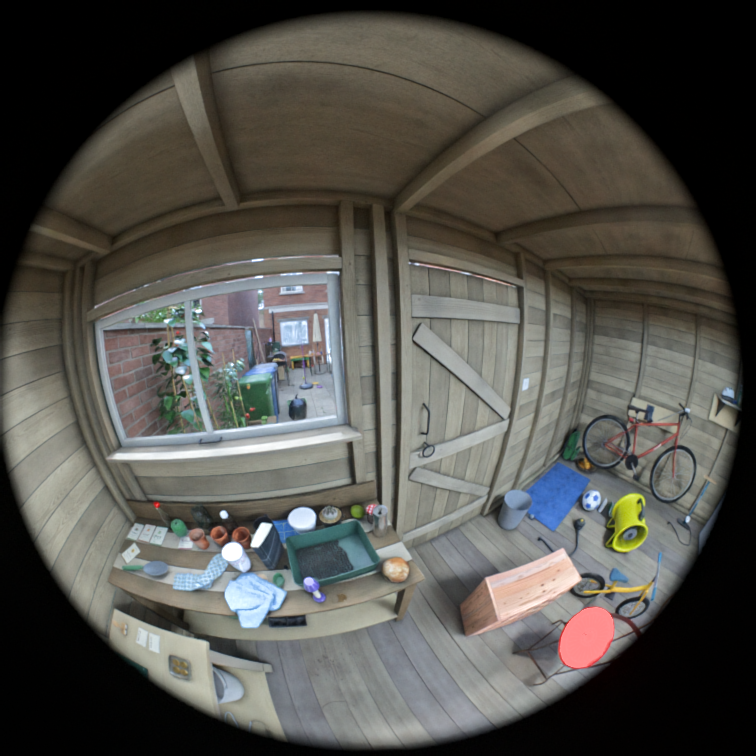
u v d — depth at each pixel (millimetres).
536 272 1107
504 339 1091
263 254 606
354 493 887
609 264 579
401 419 899
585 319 1661
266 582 448
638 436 1039
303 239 639
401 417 897
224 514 623
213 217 488
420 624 674
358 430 800
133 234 322
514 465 1536
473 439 1153
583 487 1364
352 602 428
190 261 507
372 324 806
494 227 788
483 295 967
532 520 1282
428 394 976
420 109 189
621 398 1327
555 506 1311
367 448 932
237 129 177
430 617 714
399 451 955
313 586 388
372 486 911
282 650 440
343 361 810
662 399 729
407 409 896
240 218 531
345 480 936
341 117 223
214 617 442
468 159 307
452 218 755
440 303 862
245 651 346
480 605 553
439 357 924
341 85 118
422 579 502
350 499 888
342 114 212
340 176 489
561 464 1855
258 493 801
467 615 616
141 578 220
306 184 510
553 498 1416
